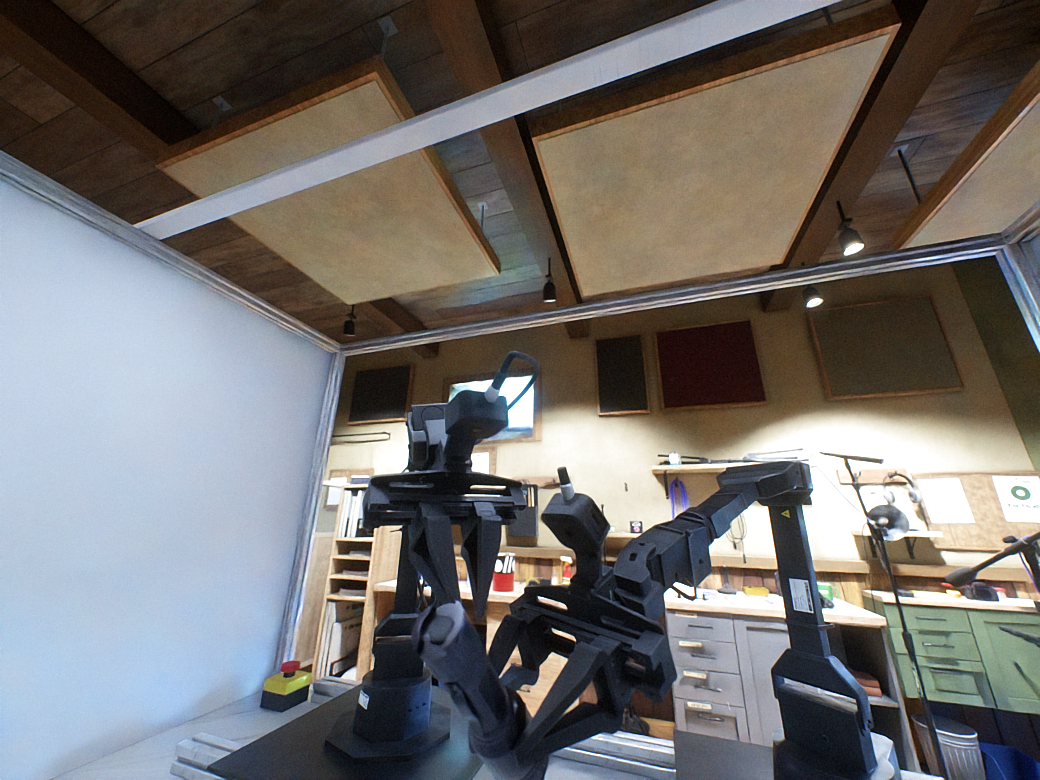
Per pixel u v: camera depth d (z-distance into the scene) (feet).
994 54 5.429
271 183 2.100
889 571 6.223
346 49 5.511
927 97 5.984
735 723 6.857
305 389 3.657
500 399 1.067
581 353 12.190
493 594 8.793
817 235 7.872
